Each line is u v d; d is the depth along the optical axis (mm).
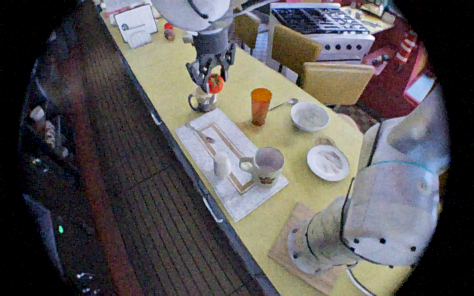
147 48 1311
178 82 1039
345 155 727
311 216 588
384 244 189
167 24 1409
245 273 1282
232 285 1249
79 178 1626
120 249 1382
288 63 1428
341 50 1542
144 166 1825
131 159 1878
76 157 1767
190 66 403
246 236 570
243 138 788
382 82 1817
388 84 1772
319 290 468
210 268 1317
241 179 678
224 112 887
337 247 307
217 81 500
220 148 761
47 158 1315
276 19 1670
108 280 1113
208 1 153
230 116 871
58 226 951
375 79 1867
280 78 1030
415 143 204
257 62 1132
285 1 2278
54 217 964
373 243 200
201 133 796
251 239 565
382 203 200
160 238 1435
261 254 539
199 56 401
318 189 650
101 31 4084
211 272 1291
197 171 708
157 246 1400
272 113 873
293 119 766
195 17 171
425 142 187
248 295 1199
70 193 1282
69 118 1952
